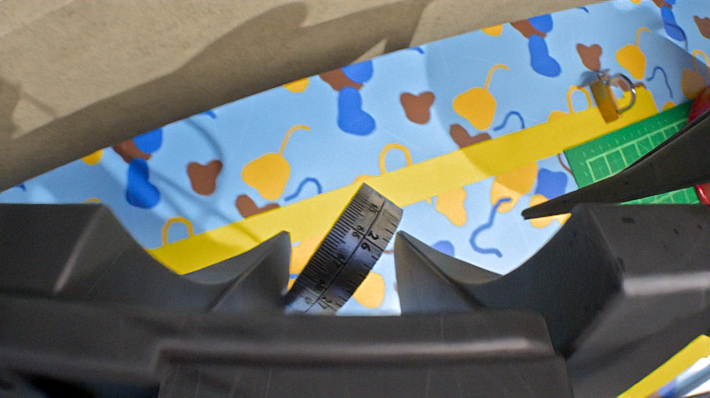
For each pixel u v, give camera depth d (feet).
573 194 0.326
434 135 1.447
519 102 1.482
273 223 1.380
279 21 2.455
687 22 1.592
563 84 1.503
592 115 1.494
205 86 2.883
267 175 1.399
